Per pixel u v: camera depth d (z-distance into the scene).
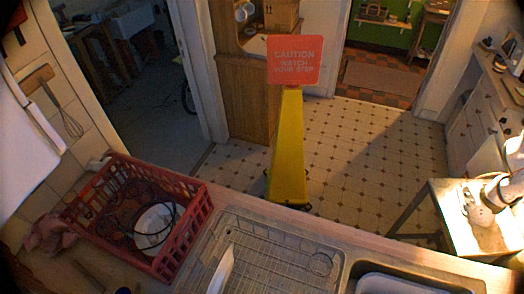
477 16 1.790
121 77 3.081
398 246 0.822
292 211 0.925
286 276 0.772
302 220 0.900
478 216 0.981
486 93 1.668
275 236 0.866
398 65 3.412
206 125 2.277
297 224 0.890
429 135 2.455
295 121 1.359
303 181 1.689
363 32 3.582
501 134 1.335
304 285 0.754
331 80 2.721
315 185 2.080
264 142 2.358
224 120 2.305
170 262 0.792
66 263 0.787
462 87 2.227
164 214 0.891
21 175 0.327
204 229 0.883
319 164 2.232
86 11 2.770
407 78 3.174
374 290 0.847
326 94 2.880
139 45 3.507
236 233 0.876
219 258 0.796
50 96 0.802
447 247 1.676
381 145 2.375
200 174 2.183
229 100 2.140
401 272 0.778
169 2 1.527
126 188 0.900
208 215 0.897
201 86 1.964
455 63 2.126
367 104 2.810
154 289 0.743
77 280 0.750
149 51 3.524
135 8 3.162
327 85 2.801
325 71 2.649
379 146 2.366
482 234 0.963
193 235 0.822
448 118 2.502
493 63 1.673
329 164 2.230
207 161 2.283
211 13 1.655
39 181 0.360
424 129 2.516
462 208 1.044
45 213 0.883
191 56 1.785
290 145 1.476
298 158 1.546
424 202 1.938
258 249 0.815
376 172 2.158
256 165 2.239
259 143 2.395
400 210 1.900
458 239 0.958
